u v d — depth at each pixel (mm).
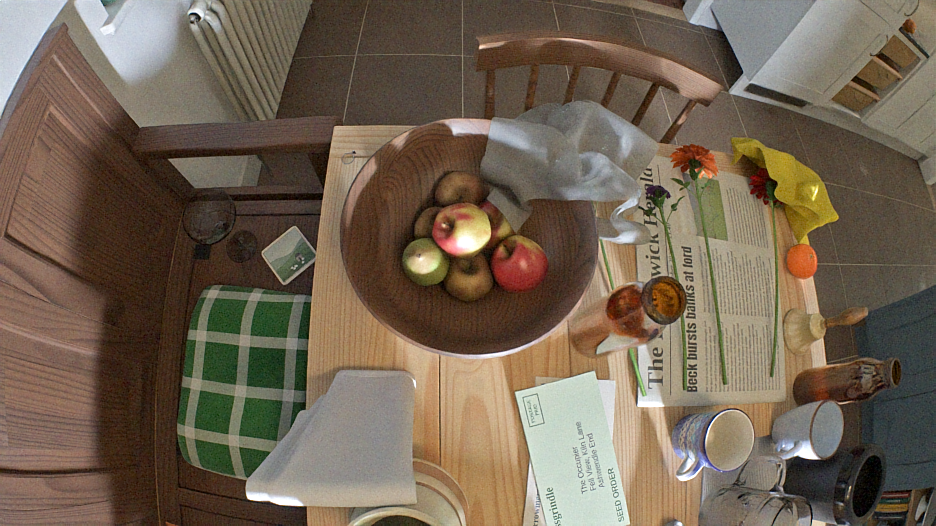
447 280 501
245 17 930
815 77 1483
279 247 852
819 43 1275
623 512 469
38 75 331
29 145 355
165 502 648
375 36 1657
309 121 698
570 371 535
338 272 548
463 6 1766
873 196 1718
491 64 609
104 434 526
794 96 1639
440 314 506
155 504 633
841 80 1440
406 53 1634
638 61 614
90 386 512
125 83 624
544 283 523
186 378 679
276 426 668
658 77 636
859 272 1527
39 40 336
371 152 611
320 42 1627
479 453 490
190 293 804
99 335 554
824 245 1545
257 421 666
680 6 1980
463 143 546
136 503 568
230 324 727
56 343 437
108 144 563
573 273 495
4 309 316
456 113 1548
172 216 817
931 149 1726
